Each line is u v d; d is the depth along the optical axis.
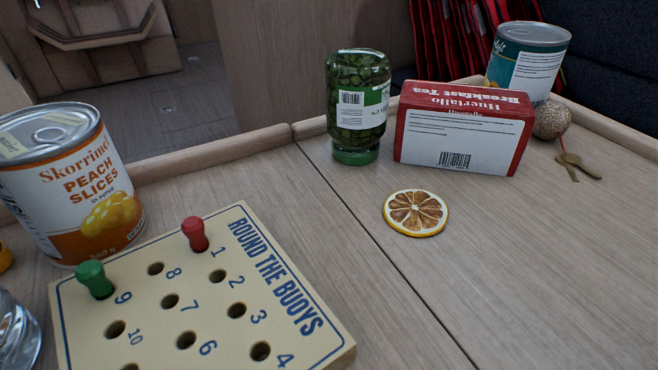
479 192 0.390
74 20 2.048
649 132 0.935
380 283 0.302
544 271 0.311
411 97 0.393
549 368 0.249
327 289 0.297
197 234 0.283
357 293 0.295
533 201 0.380
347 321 0.276
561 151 0.450
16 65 1.958
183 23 2.712
